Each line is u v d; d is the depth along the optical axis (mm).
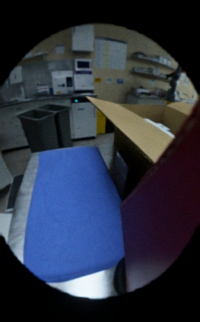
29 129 1146
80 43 1738
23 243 230
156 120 617
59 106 1450
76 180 393
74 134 2390
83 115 2230
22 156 2040
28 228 258
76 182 386
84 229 268
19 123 1907
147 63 2521
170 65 2540
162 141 187
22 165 1836
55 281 181
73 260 215
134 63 2453
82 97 2128
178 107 534
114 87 2652
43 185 370
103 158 505
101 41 2026
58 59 2000
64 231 262
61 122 1298
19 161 1918
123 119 248
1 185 1188
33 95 2196
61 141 1429
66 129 1414
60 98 1904
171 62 2614
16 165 1829
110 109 313
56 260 212
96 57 2184
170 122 569
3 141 1957
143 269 53
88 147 526
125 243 113
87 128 2407
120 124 203
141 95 2363
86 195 346
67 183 381
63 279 186
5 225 490
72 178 400
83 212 303
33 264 197
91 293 170
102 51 2146
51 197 336
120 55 2280
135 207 69
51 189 359
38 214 290
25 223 270
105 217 294
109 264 212
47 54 1834
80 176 409
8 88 1869
